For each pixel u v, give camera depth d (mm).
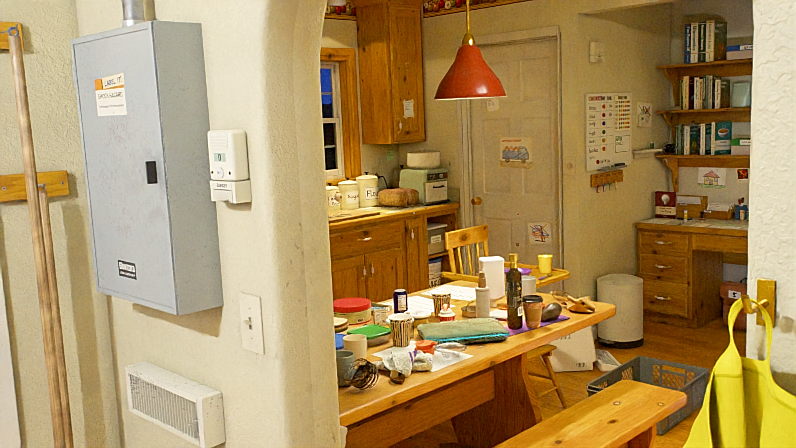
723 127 5441
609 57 5200
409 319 2802
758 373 806
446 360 2648
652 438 2932
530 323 2978
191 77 1497
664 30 5700
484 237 4228
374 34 5666
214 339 1628
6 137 1791
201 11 1498
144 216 1558
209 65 1504
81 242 1927
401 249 5401
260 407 1535
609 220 5355
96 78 1627
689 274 5366
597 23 5066
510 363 3327
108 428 2012
